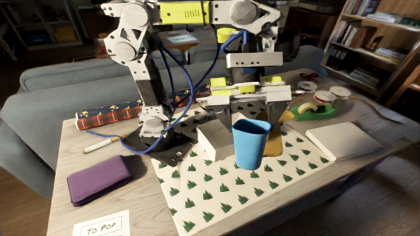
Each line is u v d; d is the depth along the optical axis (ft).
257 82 1.209
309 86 3.047
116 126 2.386
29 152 2.752
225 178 1.833
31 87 2.814
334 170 1.913
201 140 2.091
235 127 1.251
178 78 2.958
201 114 2.580
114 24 10.629
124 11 1.118
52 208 1.603
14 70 8.346
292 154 2.064
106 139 2.214
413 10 6.115
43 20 9.558
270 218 3.151
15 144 2.645
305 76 3.411
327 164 1.967
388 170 4.531
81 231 1.467
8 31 10.113
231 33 1.318
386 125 2.439
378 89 6.892
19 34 9.483
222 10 1.119
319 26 8.990
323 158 2.026
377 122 2.483
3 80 7.668
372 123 2.467
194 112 2.612
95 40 7.365
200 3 1.085
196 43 7.339
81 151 2.075
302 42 8.976
